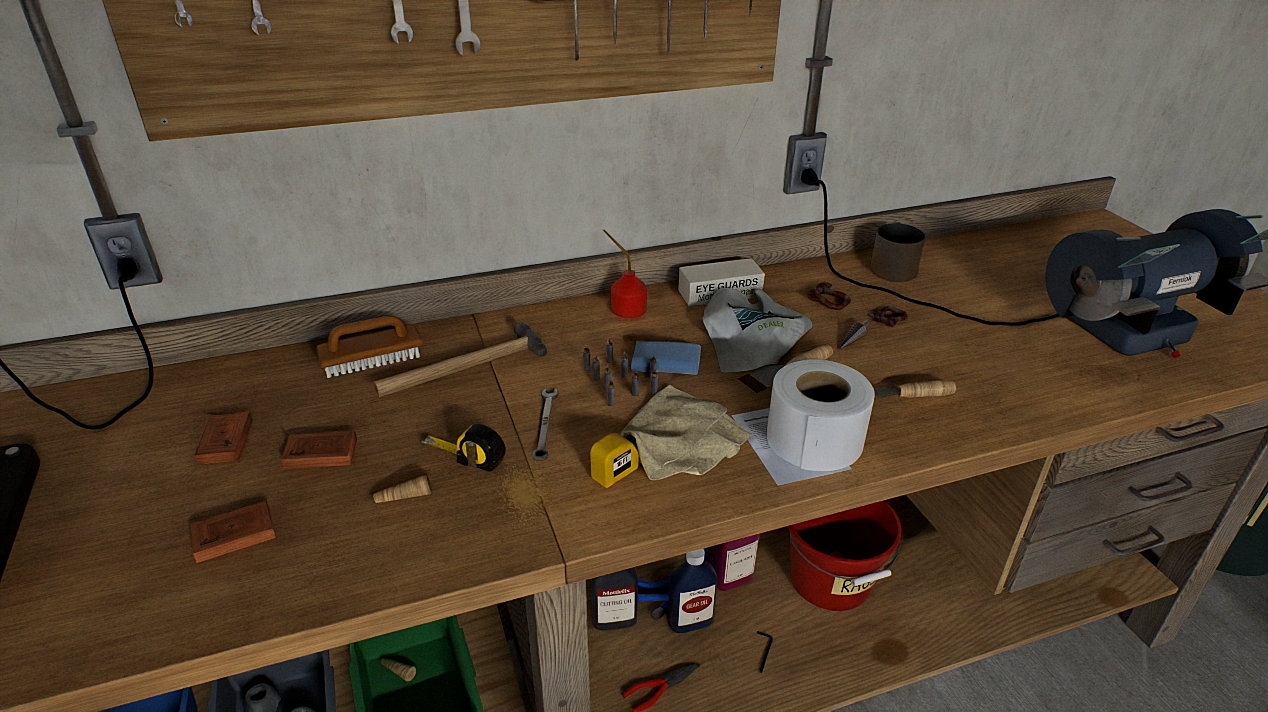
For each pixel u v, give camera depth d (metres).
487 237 1.602
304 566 1.122
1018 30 1.758
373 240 1.528
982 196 1.966
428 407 1.409
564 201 1.616
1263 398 1.530
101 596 1.077
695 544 1.203
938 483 1.327
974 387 1.476
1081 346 1.589
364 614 1.059
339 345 1.477
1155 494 1.628
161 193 1.363
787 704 1.716
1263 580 2.288
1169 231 1.564
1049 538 1.655
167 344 1.478
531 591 1.138
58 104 1.249
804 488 1.258
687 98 1.586
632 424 1.368
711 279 1.672
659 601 1.927
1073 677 2.030
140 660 1.000
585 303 1.696
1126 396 1.460
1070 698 1.983
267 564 1.124
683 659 1.800
